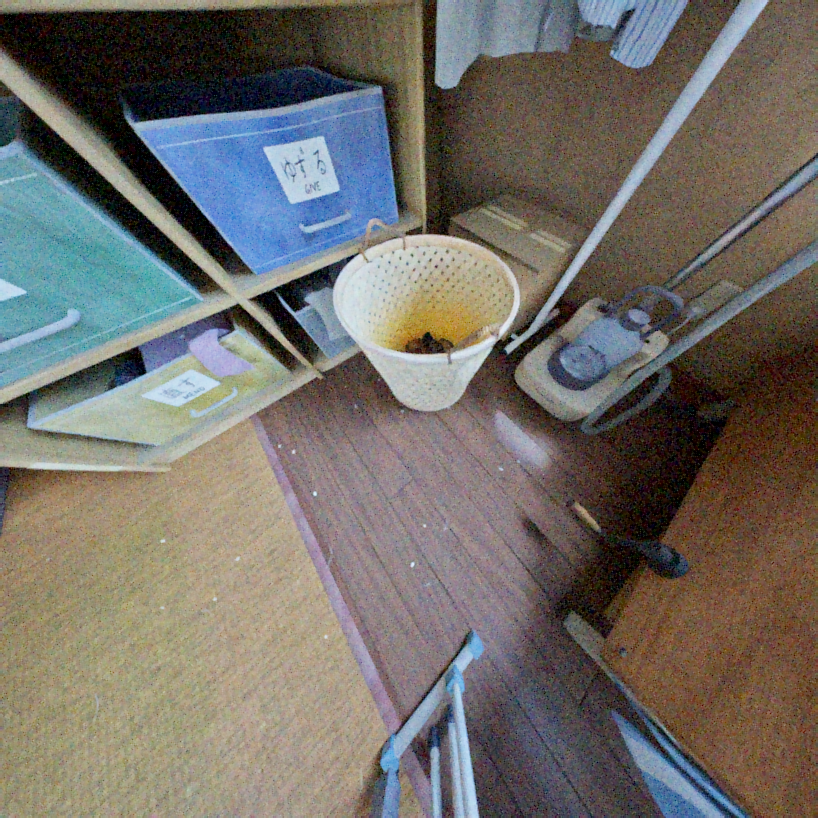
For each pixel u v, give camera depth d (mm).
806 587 206
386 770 343
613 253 624
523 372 623
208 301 393
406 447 616
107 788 352
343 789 351
